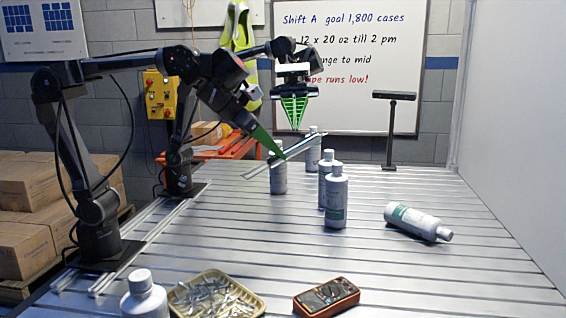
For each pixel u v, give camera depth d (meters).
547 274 0.759
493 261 0.821
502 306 0.677
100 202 0.767
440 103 2.215
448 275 0.774
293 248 0.891
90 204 0.752
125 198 2.628
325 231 0.972
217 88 0.682
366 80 2.237
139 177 2.743
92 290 0.711
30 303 0.706
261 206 1.142
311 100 2.332
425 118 2.257
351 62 2.221
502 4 1.035
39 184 2.136
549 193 0.765
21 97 2.713
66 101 0.736
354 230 0.975
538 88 0.825
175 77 2.319
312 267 0.813
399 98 1.365
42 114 0.709
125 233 0.957
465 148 1.324
